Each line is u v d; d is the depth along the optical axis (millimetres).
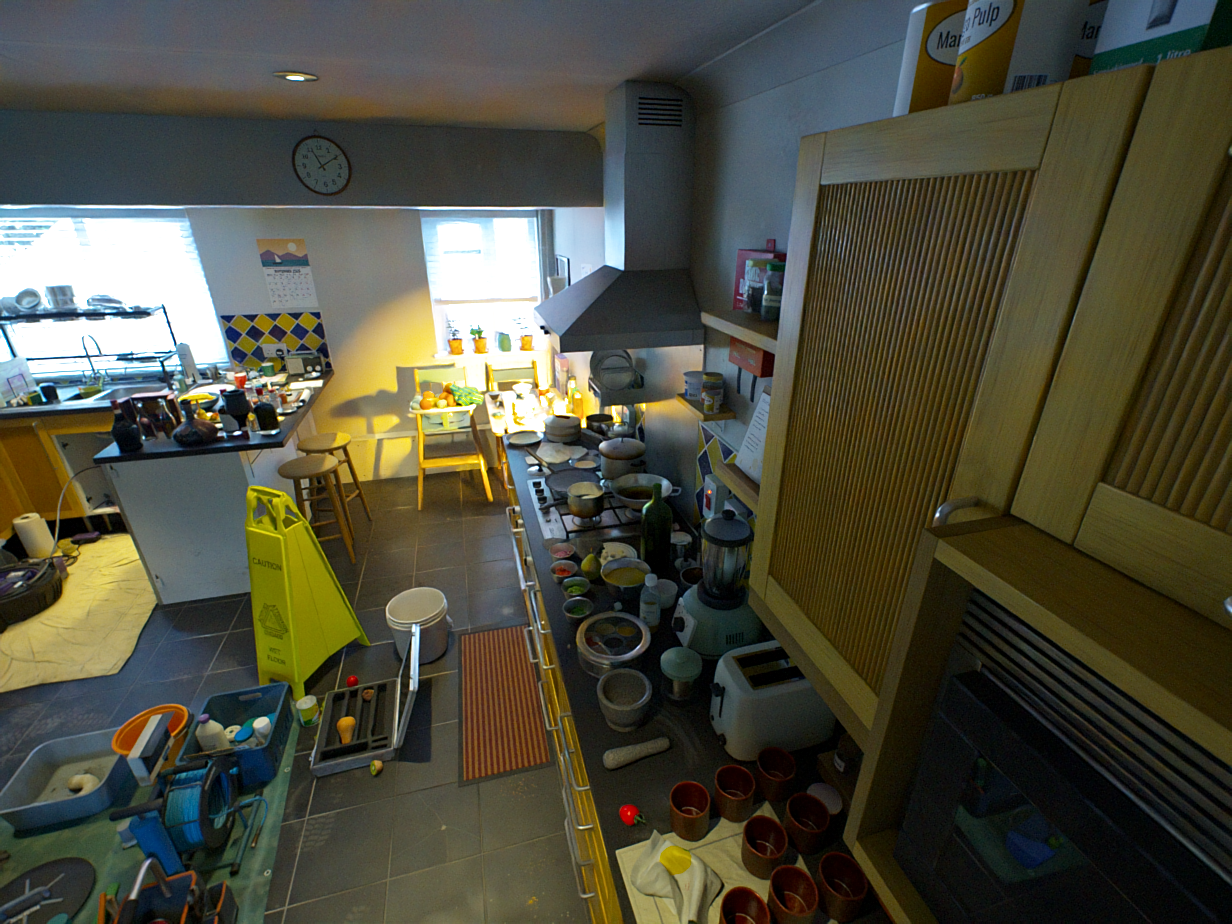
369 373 4436
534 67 1522
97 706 2532
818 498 791
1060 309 440
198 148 2376
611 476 2400
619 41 1288
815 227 726
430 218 4236
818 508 793
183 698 2575
